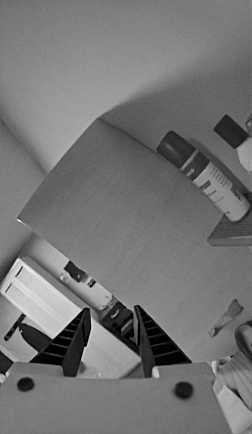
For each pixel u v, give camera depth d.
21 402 0.050
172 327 0.419
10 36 0.161
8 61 0.247
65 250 0.445
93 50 0.150
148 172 0.362
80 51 0.162
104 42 0.126
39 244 2.467
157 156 0.347
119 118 0.310
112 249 0.419
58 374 0.076
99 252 0.428
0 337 2.910
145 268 0.410
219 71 0.080
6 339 2.867
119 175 0.380
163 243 0.389
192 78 0.113
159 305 0.418
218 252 0.356
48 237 0.447
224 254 0.353
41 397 0.052
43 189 0.426
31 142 0.873
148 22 0.071
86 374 2.697
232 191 0.190
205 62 0.081
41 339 2.574
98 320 2.218
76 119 0.418
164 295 0.411
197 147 0.231
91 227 0.420
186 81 0.123
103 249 0.424
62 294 2.151
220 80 0.089
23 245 2.461
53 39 0.150
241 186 0.216
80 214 0.420
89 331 0.154
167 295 0.409
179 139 0.195
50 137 0.663
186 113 0.179
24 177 1.343
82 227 0.425
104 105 0.292
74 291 2.486
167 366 0.065
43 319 2.269
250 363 0.291
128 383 0.051
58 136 0.610
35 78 0.293
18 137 0.901
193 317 0.402
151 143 0.324
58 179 0.413
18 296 2.289
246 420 0.202
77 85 0.264
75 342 0.112
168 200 0.365
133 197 0.384
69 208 0.422
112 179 0.386
